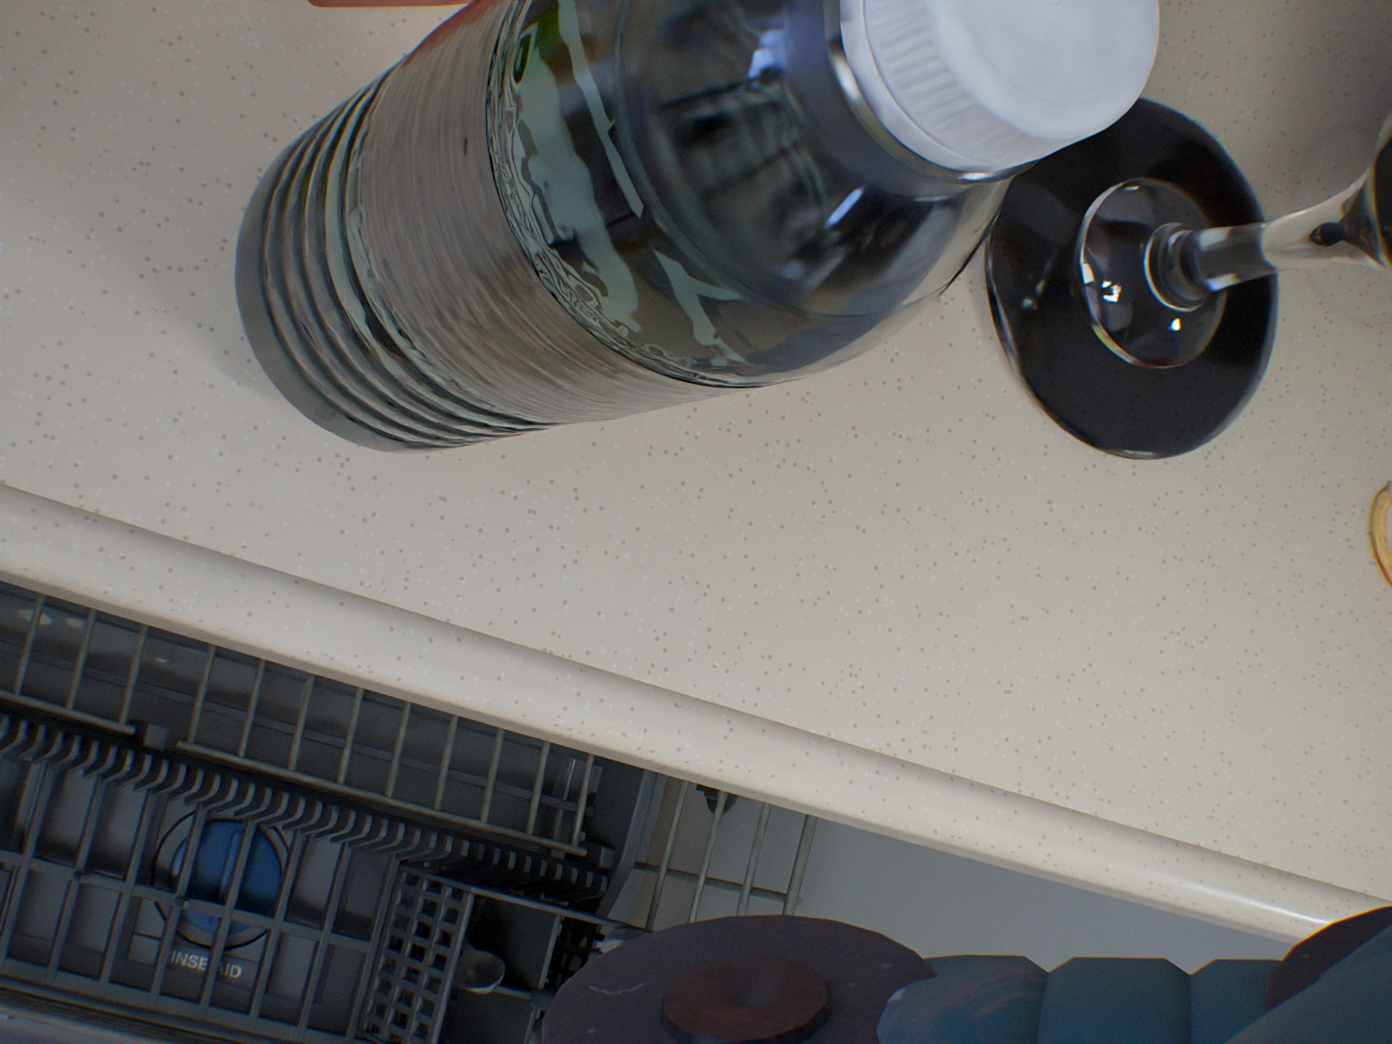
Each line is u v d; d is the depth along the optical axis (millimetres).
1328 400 495
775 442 427
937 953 918
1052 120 210
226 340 377
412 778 1036
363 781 1024
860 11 215
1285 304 490
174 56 375
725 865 1110
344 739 995
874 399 438
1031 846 448
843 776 427
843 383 435
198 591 370
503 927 981
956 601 444
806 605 428
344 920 1016
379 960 982
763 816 931
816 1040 71
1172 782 468
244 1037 991
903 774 434
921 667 440
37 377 362
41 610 908
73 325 365
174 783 913
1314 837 487
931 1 205
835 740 429
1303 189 495
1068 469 459
